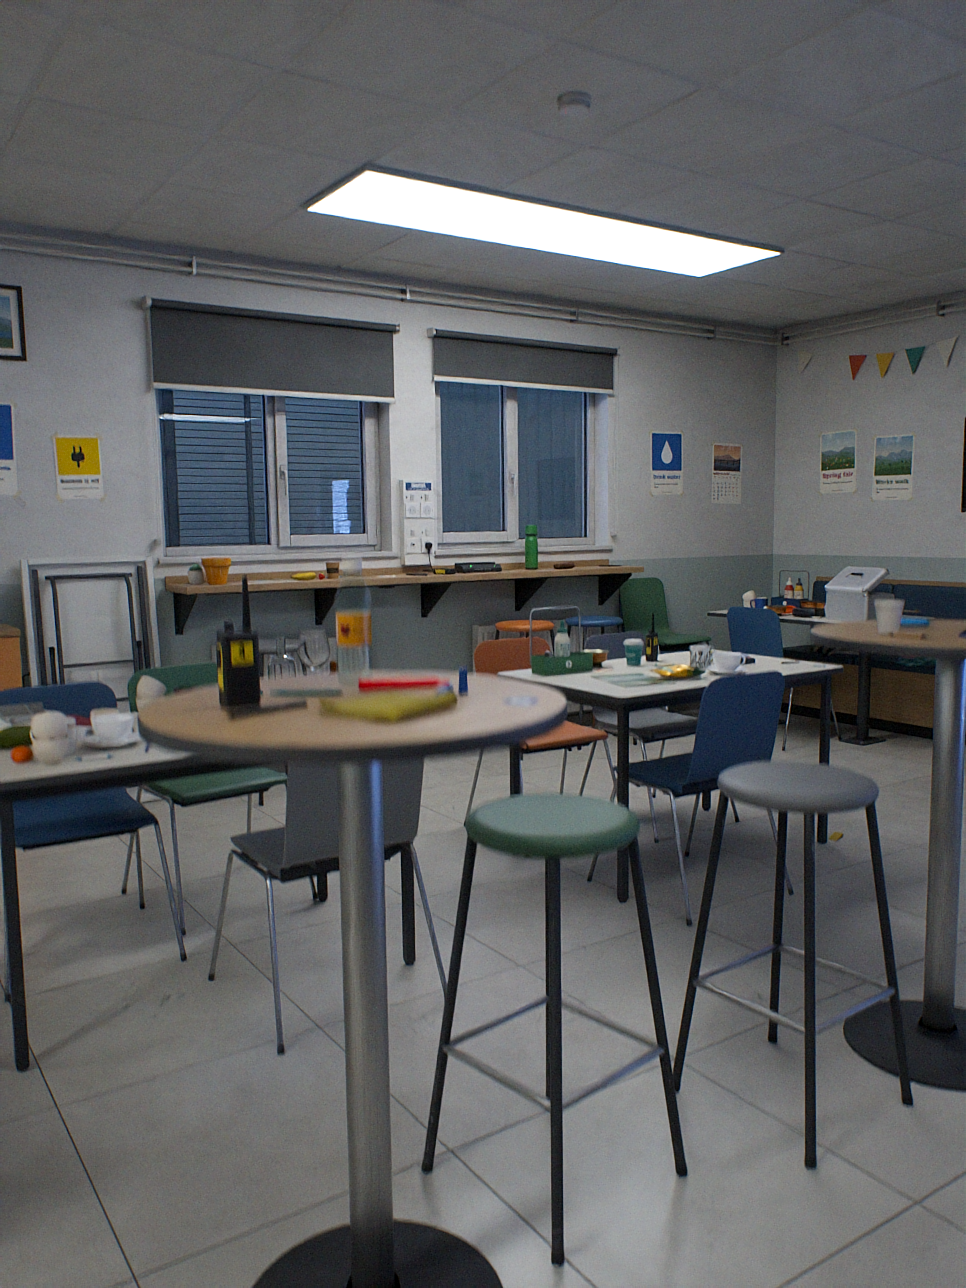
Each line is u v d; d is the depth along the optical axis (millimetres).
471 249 5164
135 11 2746
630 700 3471
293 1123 2292
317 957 3175
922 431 6526
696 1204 2002
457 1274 1794
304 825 2625
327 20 2823
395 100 3344
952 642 2276
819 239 5082
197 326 5090
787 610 6568
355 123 3529
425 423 5884
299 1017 2788
